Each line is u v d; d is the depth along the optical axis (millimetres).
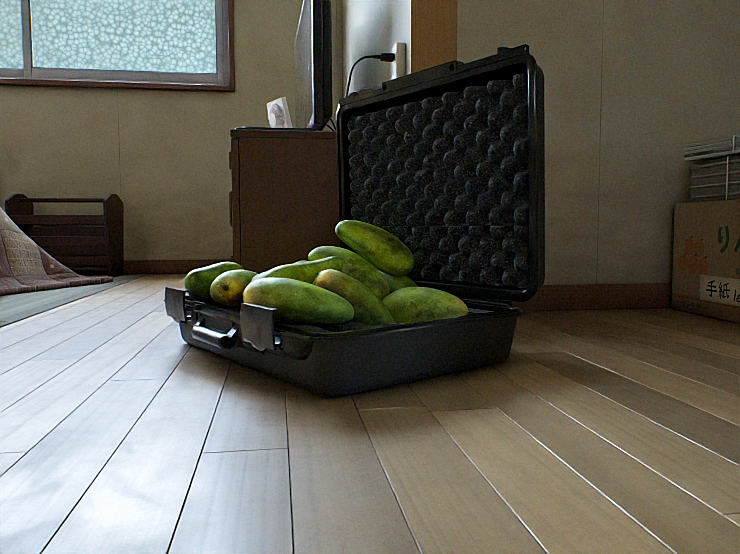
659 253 1436
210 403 667
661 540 372
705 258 1300
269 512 410
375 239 953
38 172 2480
